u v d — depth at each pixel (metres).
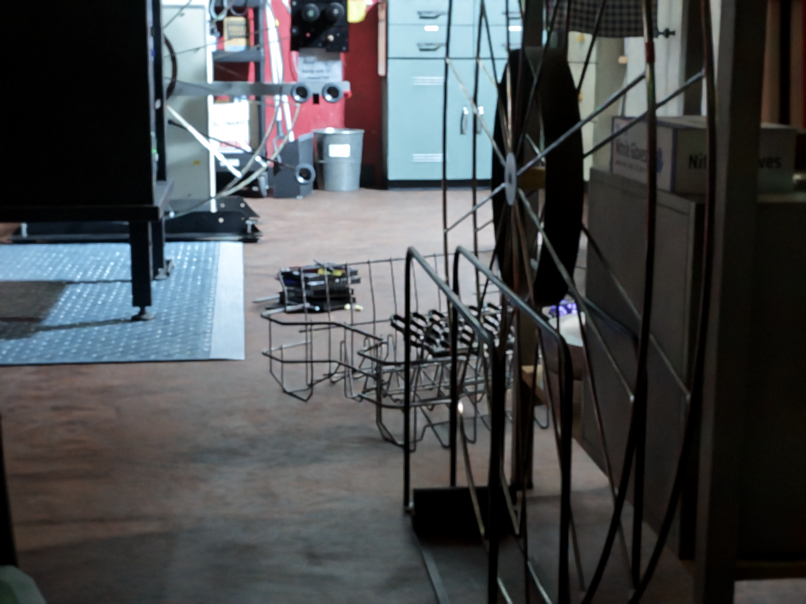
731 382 1.152
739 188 1.118
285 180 5.836
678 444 1.216
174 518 1.898
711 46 1.011
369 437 2.294
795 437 1.213
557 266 1.421
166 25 4.311
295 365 2.808
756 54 1.096
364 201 5.775
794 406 1.207
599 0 2.011
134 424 2.368
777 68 3.522
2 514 0.547
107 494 1.999
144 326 3.165
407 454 1.917
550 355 1.757
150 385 2.639
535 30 1.888
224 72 6.240
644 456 1.254
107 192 3.122
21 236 4.466
